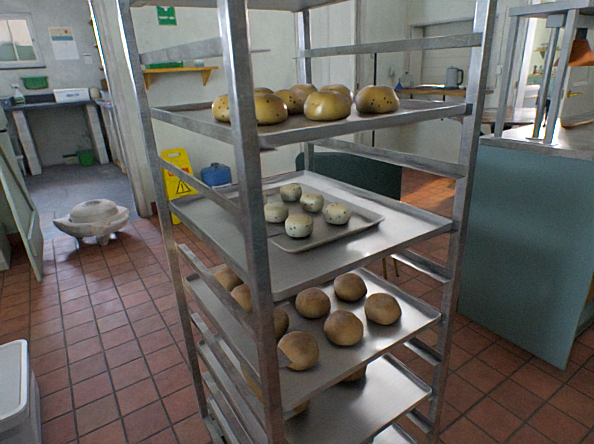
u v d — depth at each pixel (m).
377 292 0.997
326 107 0.654
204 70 3.289
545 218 1.477
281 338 0.782
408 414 1.059
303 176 1.201
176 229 3.150
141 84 0.865
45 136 5.465
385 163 1.521
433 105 0.753
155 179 0.947
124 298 2.222
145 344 1.839
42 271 2.572
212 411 1.213
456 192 0.770
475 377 1.560
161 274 2.466
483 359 1.651
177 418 1.440
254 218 0.492
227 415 1.082
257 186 0.480
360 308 0.936
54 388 1.602
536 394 1.467
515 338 1.719
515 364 1.615
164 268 2.539
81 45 5.382
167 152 3.192
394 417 0.895
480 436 1.316
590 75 2.779
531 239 1.544
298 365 0.740
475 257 1.790
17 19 4.958
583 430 1.316
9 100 4.768
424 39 0.740
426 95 4.139
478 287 1.818
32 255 2.361
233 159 3.787
